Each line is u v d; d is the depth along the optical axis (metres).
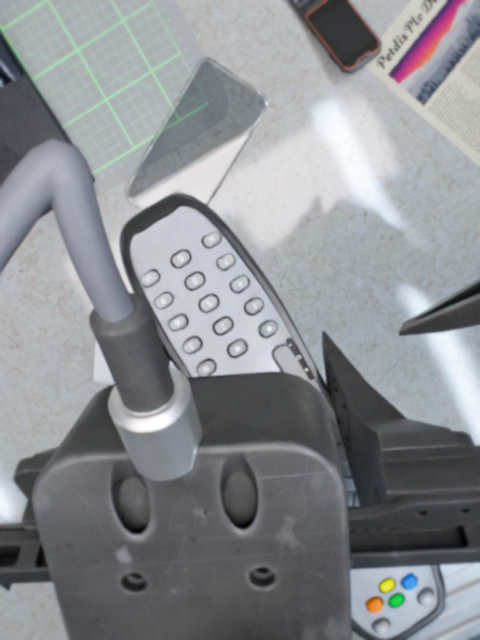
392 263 0.517
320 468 0.073
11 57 0.470
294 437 0.074
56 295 0.526
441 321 0.173
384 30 0.476
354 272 0.519
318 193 0.505
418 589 0.226
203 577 0.080
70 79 0.485
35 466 0.161
